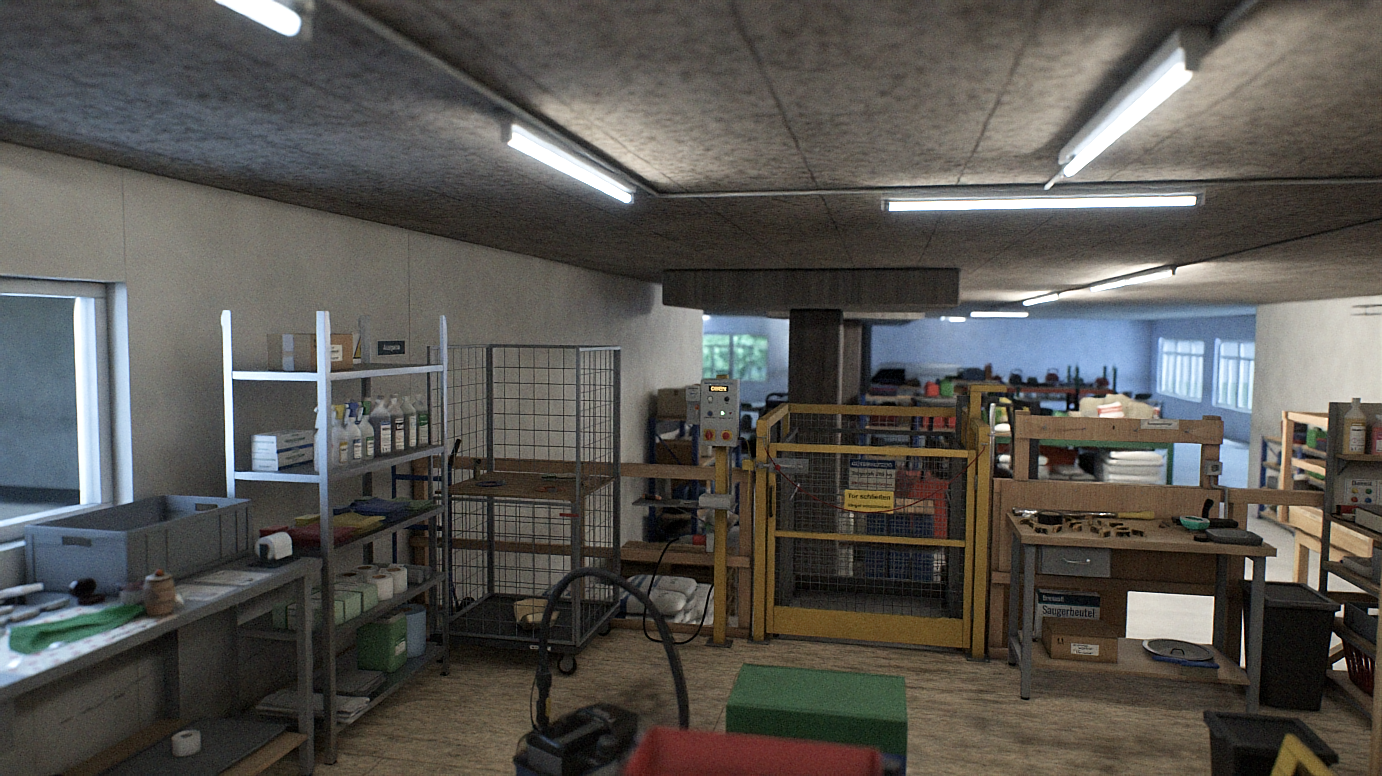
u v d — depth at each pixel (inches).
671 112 97.44
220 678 157.13
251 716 147.30
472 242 247.24
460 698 168.85
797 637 204.29
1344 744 153.32
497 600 207.99
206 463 152.71
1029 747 151.09
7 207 117.16
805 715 119.36
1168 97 89.33
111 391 137.41
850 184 143.89
